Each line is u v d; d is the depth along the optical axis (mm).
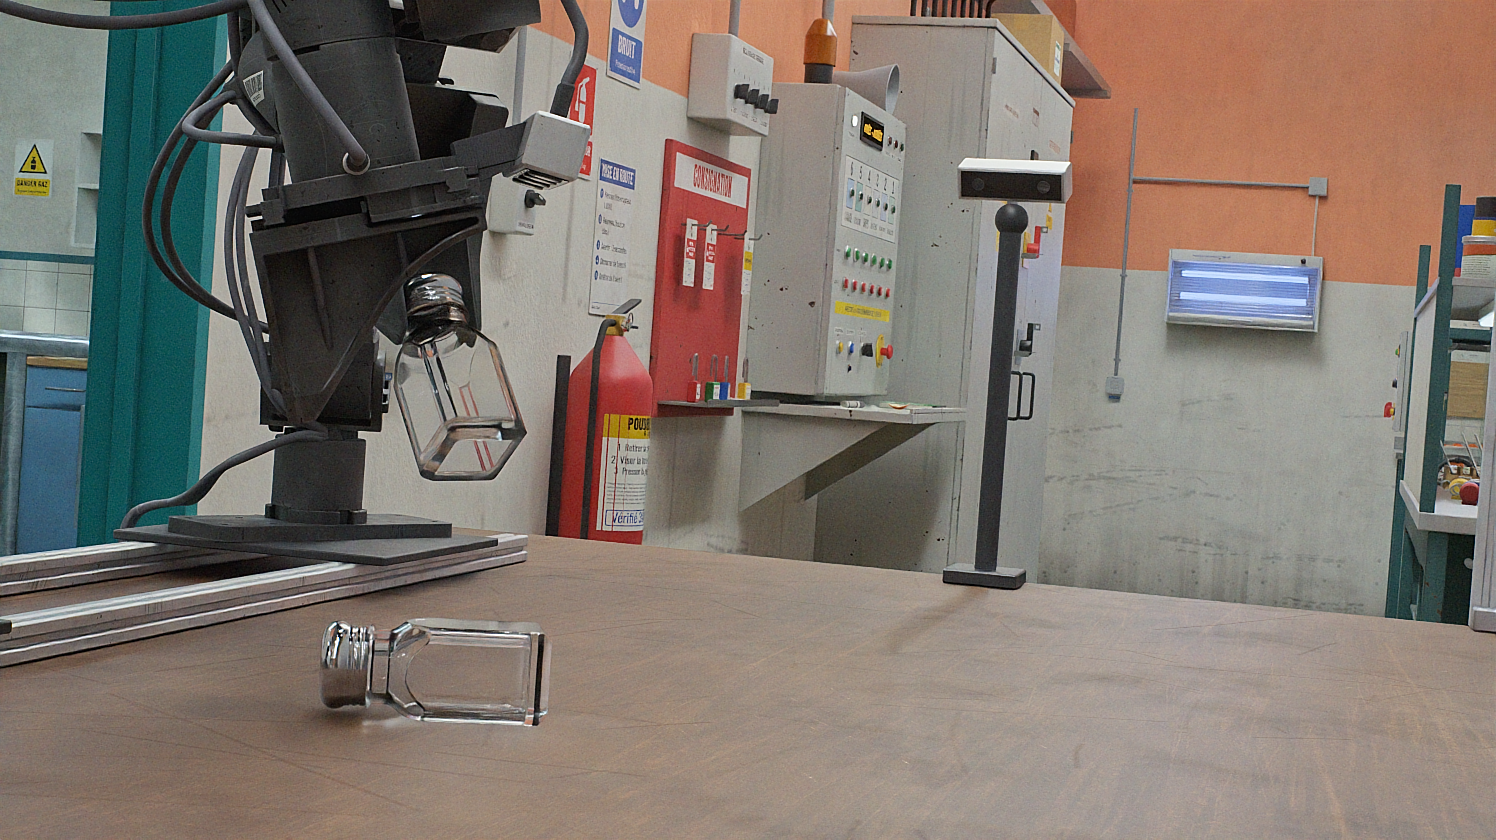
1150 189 10055
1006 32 5920
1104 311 10118
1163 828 830
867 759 930
